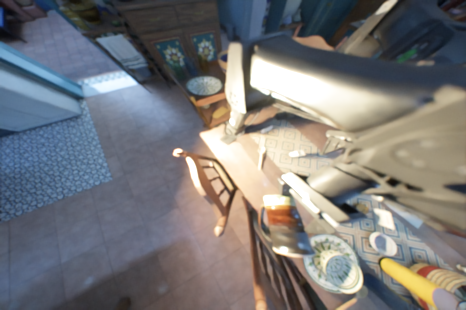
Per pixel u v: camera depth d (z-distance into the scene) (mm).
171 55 1304
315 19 1666
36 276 848
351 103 78
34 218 989
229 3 1919
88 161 1203
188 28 1146
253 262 334
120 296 822
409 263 394
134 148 1278
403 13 179
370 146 87
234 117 299
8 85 978
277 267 467
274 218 195
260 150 546
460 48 124
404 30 170
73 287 832
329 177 133
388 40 189
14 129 1256
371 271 384
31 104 1126
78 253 908
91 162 1199
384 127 73
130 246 936
